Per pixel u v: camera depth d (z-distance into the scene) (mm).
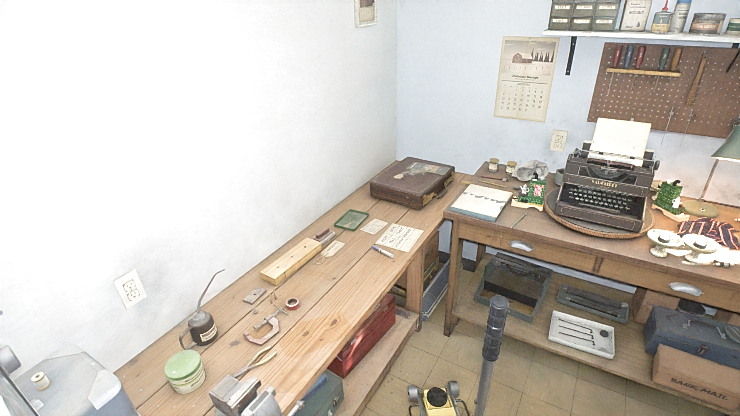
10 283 937
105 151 1066
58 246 1015
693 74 1645
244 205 1570
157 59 1132
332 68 1858
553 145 2108
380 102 2330
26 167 915
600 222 1604
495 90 2146
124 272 1193
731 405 1568
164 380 1196
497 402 1892
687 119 1727
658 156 1872
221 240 1507
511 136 2213
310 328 1367
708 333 1737
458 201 1881
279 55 1546
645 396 1873
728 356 1677
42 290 1004
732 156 1451
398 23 2264
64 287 1050
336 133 2011
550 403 1872
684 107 1714
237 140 1463
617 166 1773
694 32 1486
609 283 2287
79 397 800
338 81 1923
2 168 875
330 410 1677
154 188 1218
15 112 872
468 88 2220
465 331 2300
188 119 1266
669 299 1901
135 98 1104
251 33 1403
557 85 1972
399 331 2128
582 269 1634
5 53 832
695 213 1718
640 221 1520
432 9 2128
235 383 1085
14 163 893
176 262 1351
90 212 1068
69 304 1071
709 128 1697
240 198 1543
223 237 1512
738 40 1383
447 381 2009
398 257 1711
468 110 2277
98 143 1046
